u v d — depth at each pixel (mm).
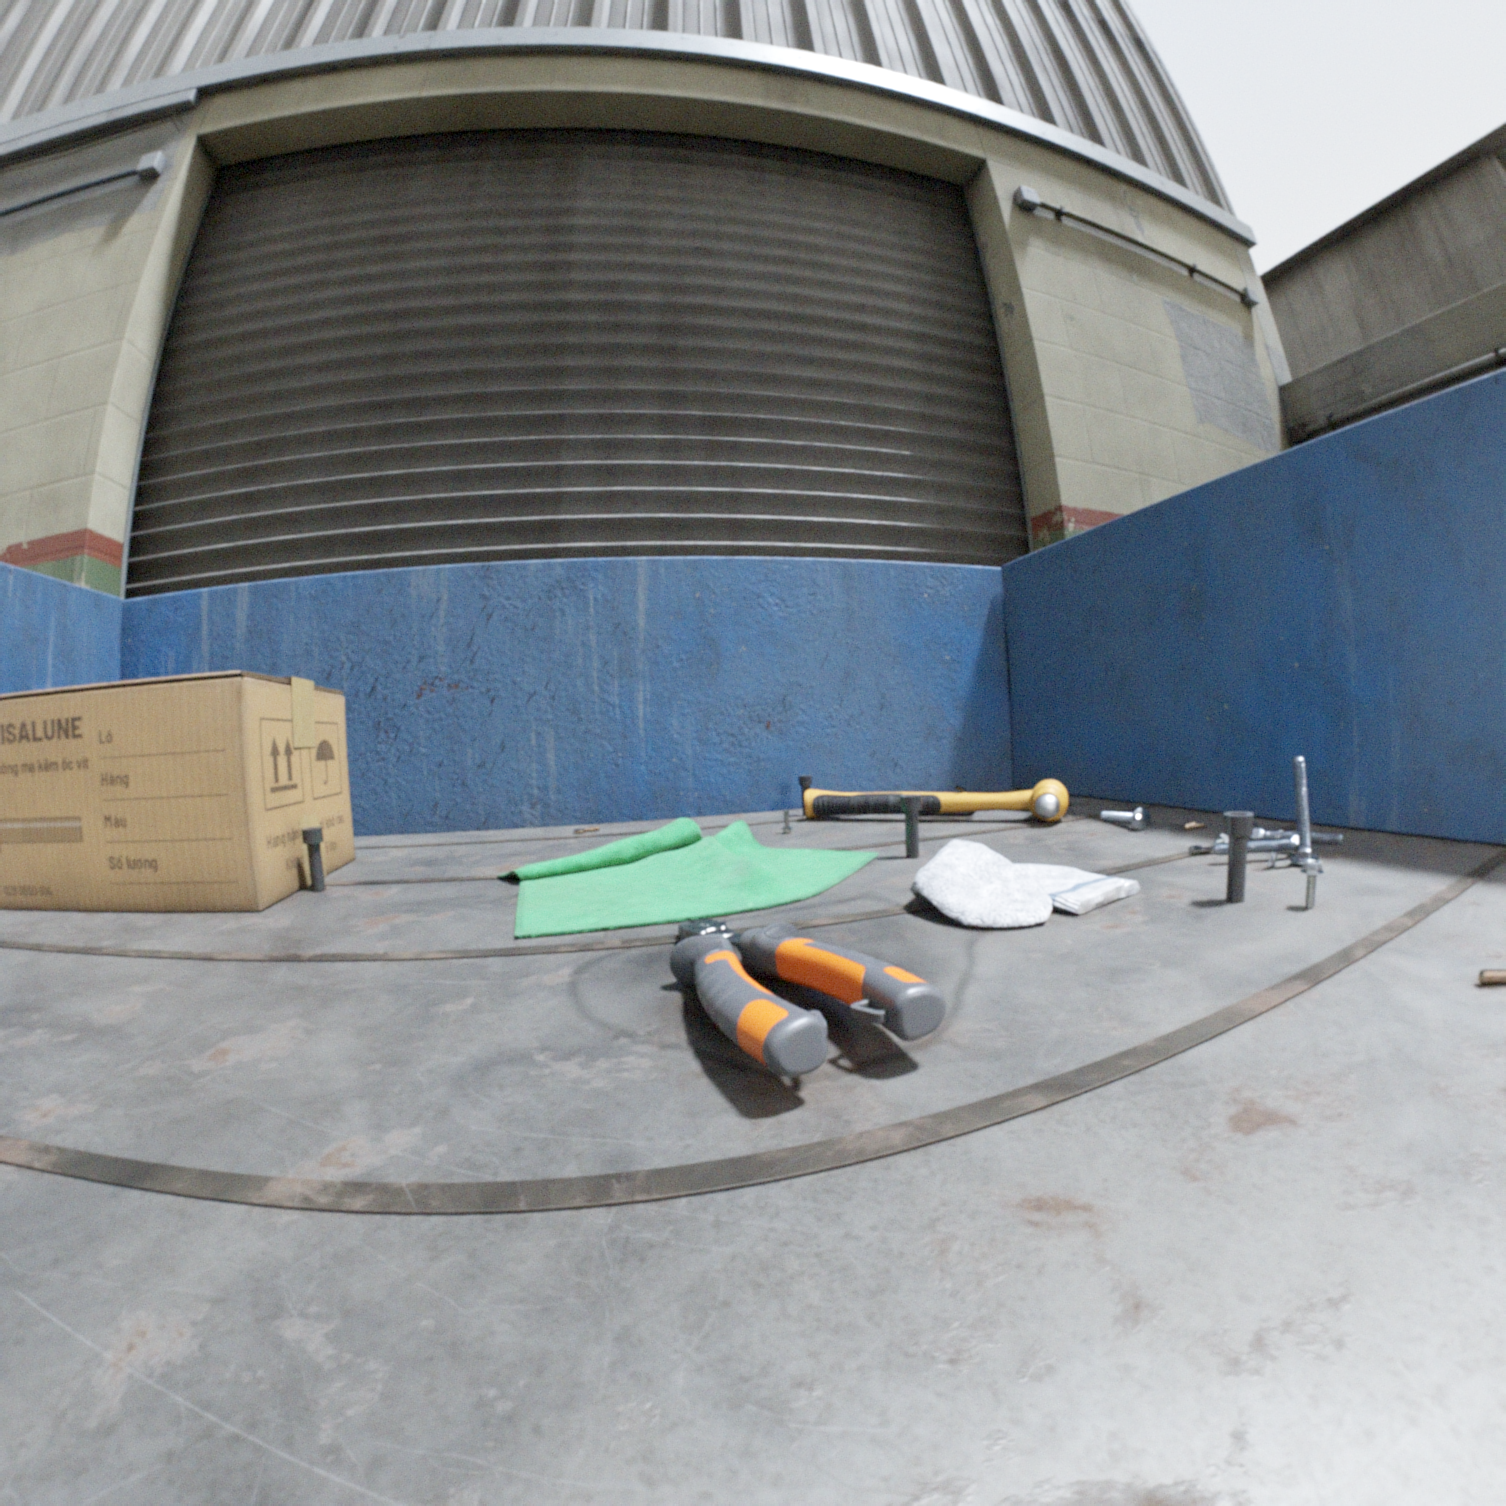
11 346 890
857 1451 62
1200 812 595
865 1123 160
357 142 1295
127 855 337
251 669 708
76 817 323
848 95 1456
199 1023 197
